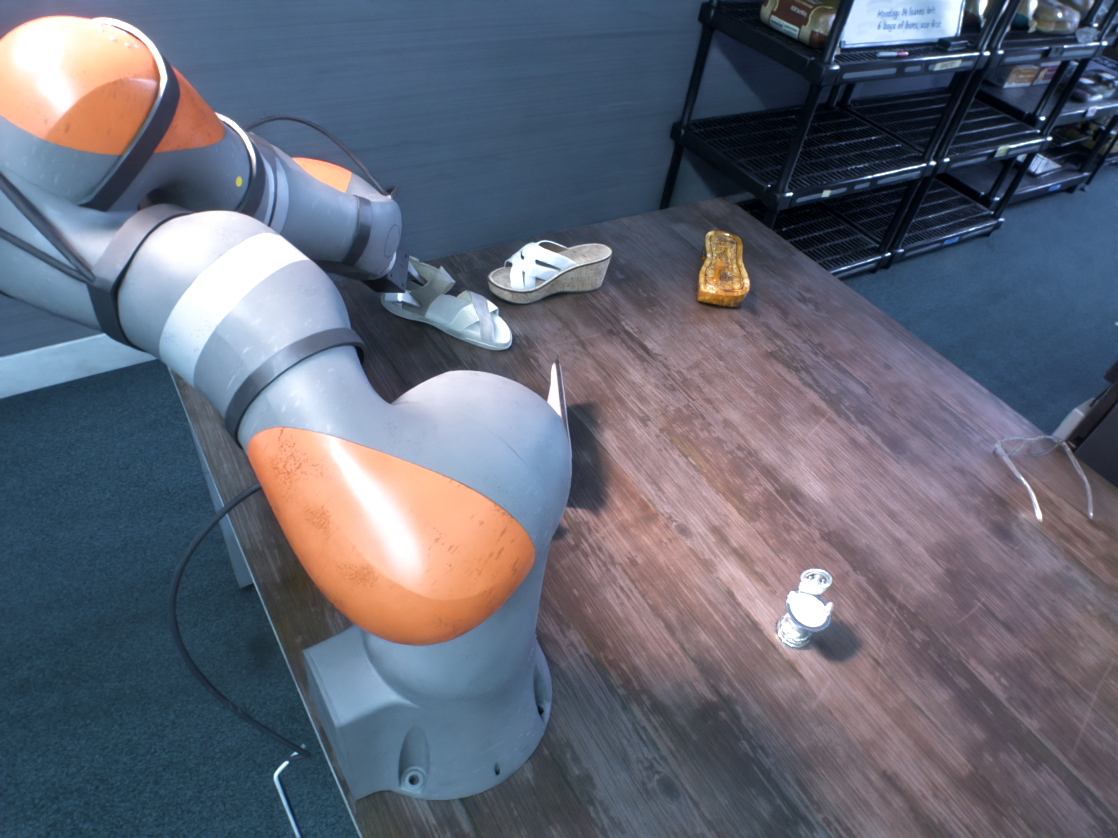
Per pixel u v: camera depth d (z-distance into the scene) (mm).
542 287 1387
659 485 1124
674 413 1243
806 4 2236
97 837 1346
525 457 547
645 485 1120
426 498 502
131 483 1918
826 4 2378
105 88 530
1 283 566
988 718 920
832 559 1068
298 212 797
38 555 1734
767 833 788
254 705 1563
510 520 528
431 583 496
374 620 509
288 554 951
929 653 977
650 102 2681
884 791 837
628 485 1116
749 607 991
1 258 550
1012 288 3313
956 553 1108
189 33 1749
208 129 635
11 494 1841
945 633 1003
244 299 529
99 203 566
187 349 536
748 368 1358
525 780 794
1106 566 1131
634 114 2677
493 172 2507
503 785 787
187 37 1753
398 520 494
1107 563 1136
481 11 2114
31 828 1339
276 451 515
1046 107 3520
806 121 2310
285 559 945
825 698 911
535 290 1381
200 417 1093
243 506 993
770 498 1136
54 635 1605
